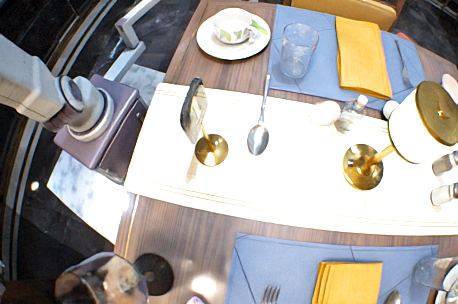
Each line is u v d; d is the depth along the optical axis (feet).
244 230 1.277
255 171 1.382
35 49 4.161
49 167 4.061
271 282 1.165
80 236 3.582
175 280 1.188
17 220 3.088
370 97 1.520
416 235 1.189
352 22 1.743
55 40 4.839
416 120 0.658
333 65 1.618
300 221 1.275
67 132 1.464
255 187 1.351
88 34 5.397
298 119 1.481
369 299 1.029
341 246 1.206
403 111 0.743
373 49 1.610
